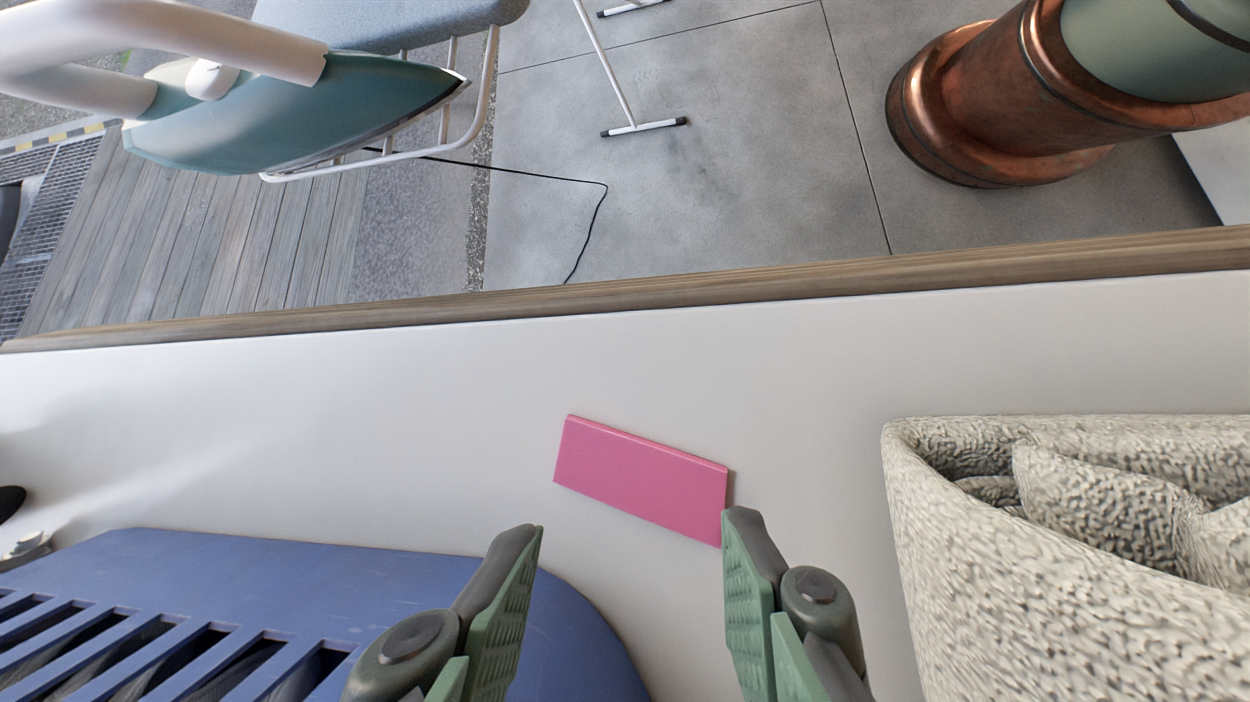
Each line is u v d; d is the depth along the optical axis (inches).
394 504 6.23
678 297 6.05
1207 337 4.43
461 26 10.88
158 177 68.61
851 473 4.87
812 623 2.18
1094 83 19.65
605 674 4.42
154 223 64.91
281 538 6.54
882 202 36.87
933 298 5.21
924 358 5.04
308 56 7.90
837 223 37.33
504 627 2.41
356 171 56.43
